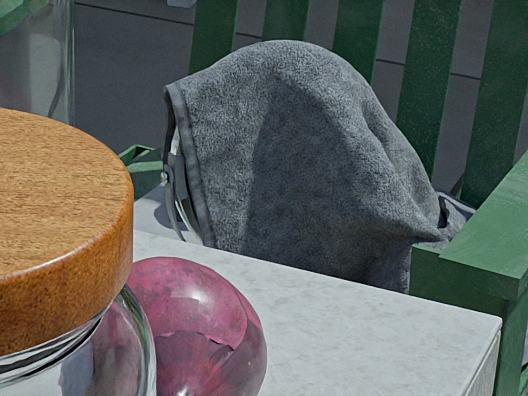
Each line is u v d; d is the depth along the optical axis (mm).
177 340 533
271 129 1137
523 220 888
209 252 712
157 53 2896
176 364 531
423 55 1316
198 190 1121
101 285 362
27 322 345
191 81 1106
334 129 1129
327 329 655
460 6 1294
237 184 1133
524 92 1284
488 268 838
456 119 2675
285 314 665
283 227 1157
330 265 1165
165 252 710
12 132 407
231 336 542
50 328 351
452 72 2879
